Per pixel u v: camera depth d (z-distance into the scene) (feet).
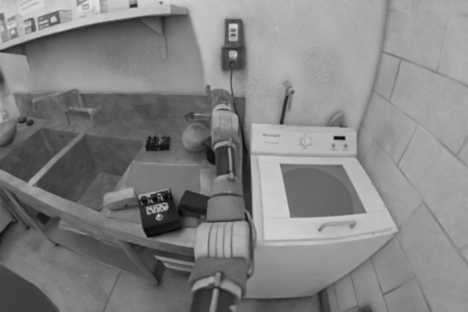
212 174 2.455
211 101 2.138
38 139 3.486
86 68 3.148
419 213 1.220
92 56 3.018
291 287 2.262
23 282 0.442
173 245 1.576
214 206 1.162
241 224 0.986
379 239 1.375
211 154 2.483
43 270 2.937
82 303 2.507
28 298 0.370
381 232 1.353
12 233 3.565
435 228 0.952
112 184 3.487
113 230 1.677
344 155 2.538
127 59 2.953
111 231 1.705
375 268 1.592
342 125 2.756
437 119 1.185
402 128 1.754
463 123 0.861
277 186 2.138
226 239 0.908
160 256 2.648
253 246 0.942
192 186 2.270
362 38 2.169
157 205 1.764
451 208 0.844
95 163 3.595
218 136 1.580
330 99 2.701
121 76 3.114
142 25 2.658
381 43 2.115
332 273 1.883
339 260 1.646
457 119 0.930
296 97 2.796
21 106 3.928
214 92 2.165
